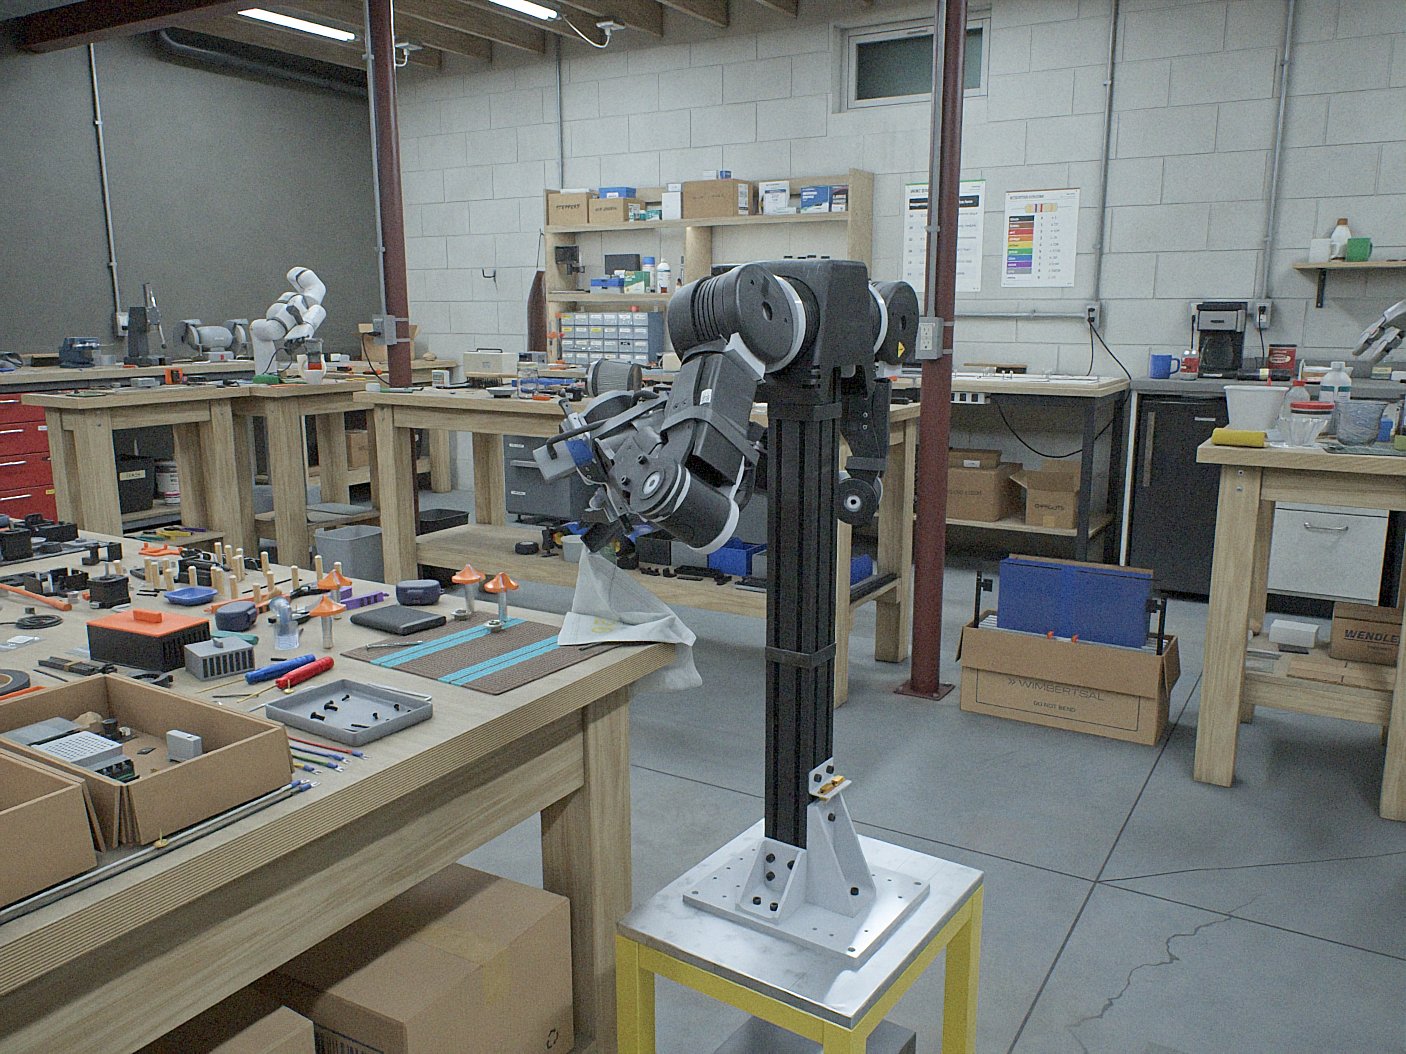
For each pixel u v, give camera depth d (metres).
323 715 1.186
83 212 5.639
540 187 6.574
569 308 6.512
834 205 5.385
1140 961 2.051
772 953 1.250
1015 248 5.223
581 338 6.382
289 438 4.446
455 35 6.327
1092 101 4.946
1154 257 4.924
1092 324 5.062
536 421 3.749
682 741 3.087
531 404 3.671
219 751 0.956
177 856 0.888
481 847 2.484
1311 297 4.640
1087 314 5.066
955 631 4.135
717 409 1.023
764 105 5.753
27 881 0.816
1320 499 2.584
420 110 6.946
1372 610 2.944
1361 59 4.412
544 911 1.408
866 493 1.375
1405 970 2.023
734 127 5.862
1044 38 5.003
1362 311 4.556
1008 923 2.177
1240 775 2.864
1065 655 3.125
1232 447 2.638
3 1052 0.826
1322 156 4.535
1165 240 4.890
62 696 1.121
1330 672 2.781
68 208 5.574
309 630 1.508
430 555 4.230
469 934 1.356
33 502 4.969
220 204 6.290
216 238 6.290
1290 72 4.543
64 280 5.592
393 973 1.278
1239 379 4.409
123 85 5.749
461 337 7.092
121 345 5.879
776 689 1.322
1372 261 4.508
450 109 6.822
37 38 5.289
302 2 5.441
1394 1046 1.815
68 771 0.923
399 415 4.077
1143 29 4.792
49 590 1.690
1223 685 2.755
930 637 3.420
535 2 5.343
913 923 1.311
